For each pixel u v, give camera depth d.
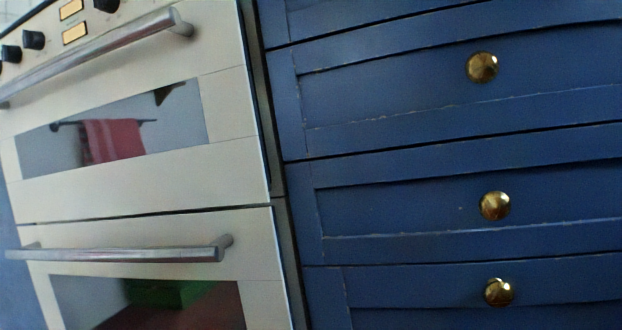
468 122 0.365
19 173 0.579
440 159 0.381
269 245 0.428
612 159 0.328
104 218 0.580
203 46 0.406
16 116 0.554
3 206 0.702
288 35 0.411
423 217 0.407
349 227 0.440
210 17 0.396
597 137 0.324
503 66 0.349
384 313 0.446
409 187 0.406
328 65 0.402
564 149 0.337
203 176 0.441
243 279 0.451
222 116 0.415
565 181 0.349
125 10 0.442
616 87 0.309
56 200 0.552
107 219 0.566
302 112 0.427
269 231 0.424
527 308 0.385
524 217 0.370
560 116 0.333
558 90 0.335
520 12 0.327
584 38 0.317
